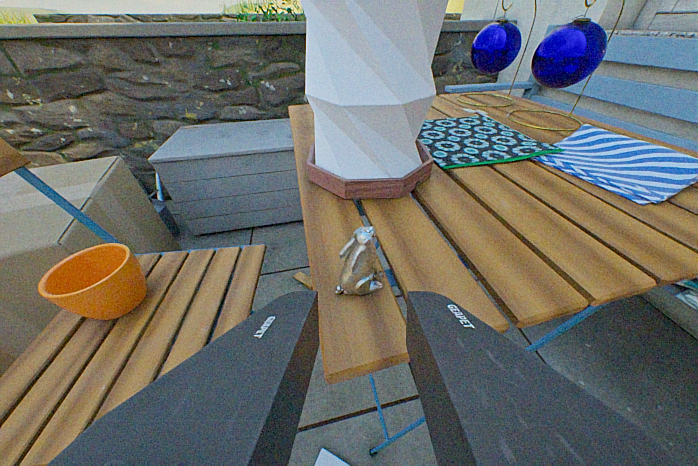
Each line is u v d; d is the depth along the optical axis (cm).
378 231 23.5
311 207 26.5
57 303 38.6
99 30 106.6
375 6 18.7
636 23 106.9
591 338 89.2
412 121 27.1
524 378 5.8
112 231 73.8
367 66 21.6
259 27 117.5
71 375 38.2
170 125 135.8
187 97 129.7
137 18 325.7
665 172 29.3
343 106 22.3
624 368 81.4
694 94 77.1
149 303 47.9
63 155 133.4
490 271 19.6
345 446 66.9
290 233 134.6
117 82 119.9
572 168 32.1
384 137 25.9
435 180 30.8
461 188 29.3
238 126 133.5
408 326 10.1
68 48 109.3
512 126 46.2
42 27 102.5
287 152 114.5
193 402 5.2
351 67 21.6
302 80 136.5
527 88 131.7
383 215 25.3
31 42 105.7
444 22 132.7
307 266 116.8
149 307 47.2
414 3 18.4
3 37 101.9
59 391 36.5
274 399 5.3
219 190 118.6
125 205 84.4
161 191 141.2
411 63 22.5
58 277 42.4
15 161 43.1
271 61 128.2
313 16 20.8
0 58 106.6
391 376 80.0
